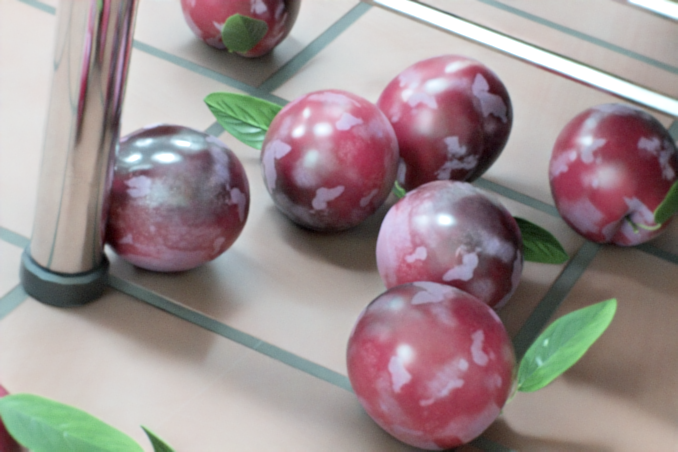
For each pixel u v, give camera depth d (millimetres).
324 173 706
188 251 674
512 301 724
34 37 822
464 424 619
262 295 699
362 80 842
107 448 542
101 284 675
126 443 546
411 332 614
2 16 831
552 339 648
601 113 750
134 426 628
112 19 616
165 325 674
